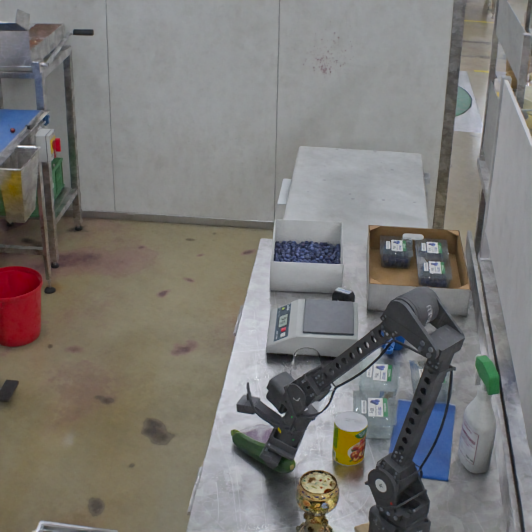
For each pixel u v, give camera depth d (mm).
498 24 3582
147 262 4903
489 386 2074
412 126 4910
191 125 5040
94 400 3849
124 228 5247
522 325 2315
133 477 3439
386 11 4642
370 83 4827
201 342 4251
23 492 3341
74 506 3289
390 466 1878
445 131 4896
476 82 7817
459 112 7110
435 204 5095
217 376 4021
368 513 2062
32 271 4258
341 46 4753
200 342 4251
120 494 3354
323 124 4959
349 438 2167
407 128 4918
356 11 4659
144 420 3742
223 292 4647
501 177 2808
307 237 3161
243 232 5228
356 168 3826
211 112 4994
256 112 4968
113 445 3598
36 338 4234
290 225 3144
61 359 4104
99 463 3502
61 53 4622
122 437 3643
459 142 6539
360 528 2002
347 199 3557
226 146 5076
